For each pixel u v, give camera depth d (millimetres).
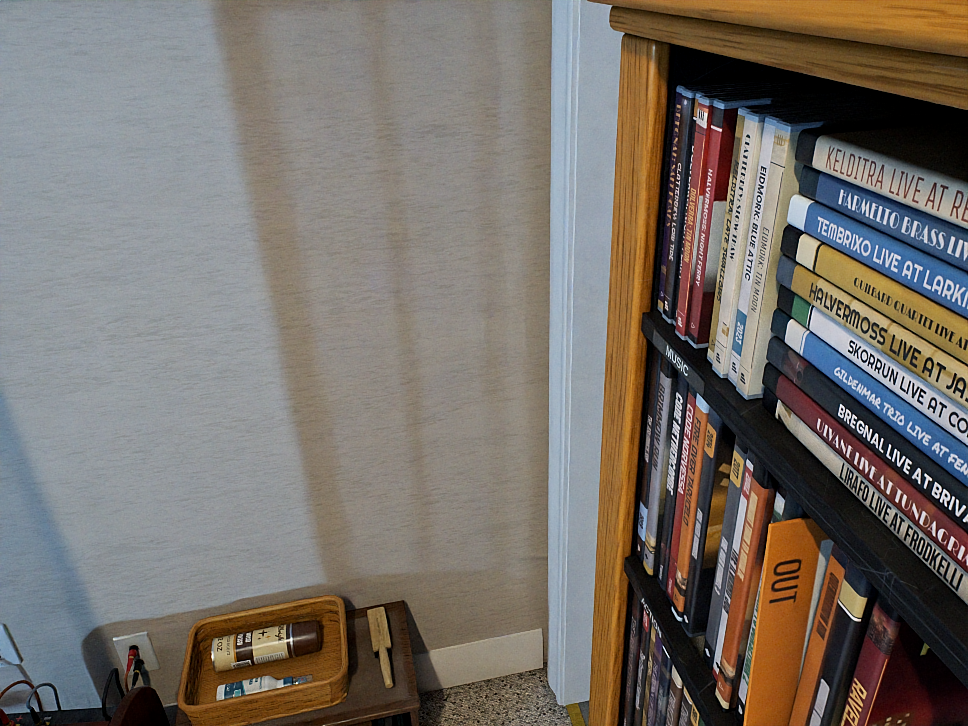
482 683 1854
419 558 1649
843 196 266
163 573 1520
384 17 1126
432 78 1181
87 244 1189
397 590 1680
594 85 1109
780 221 305
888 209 245
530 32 1180
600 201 1198
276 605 1559
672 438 448
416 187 1257
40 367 1266
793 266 297
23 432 1314
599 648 610
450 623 1765
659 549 496
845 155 258
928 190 225
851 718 308
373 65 1154
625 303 448
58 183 1138
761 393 346
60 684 1599
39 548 1431
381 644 1521
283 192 1215
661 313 432
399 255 1307
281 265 1271
